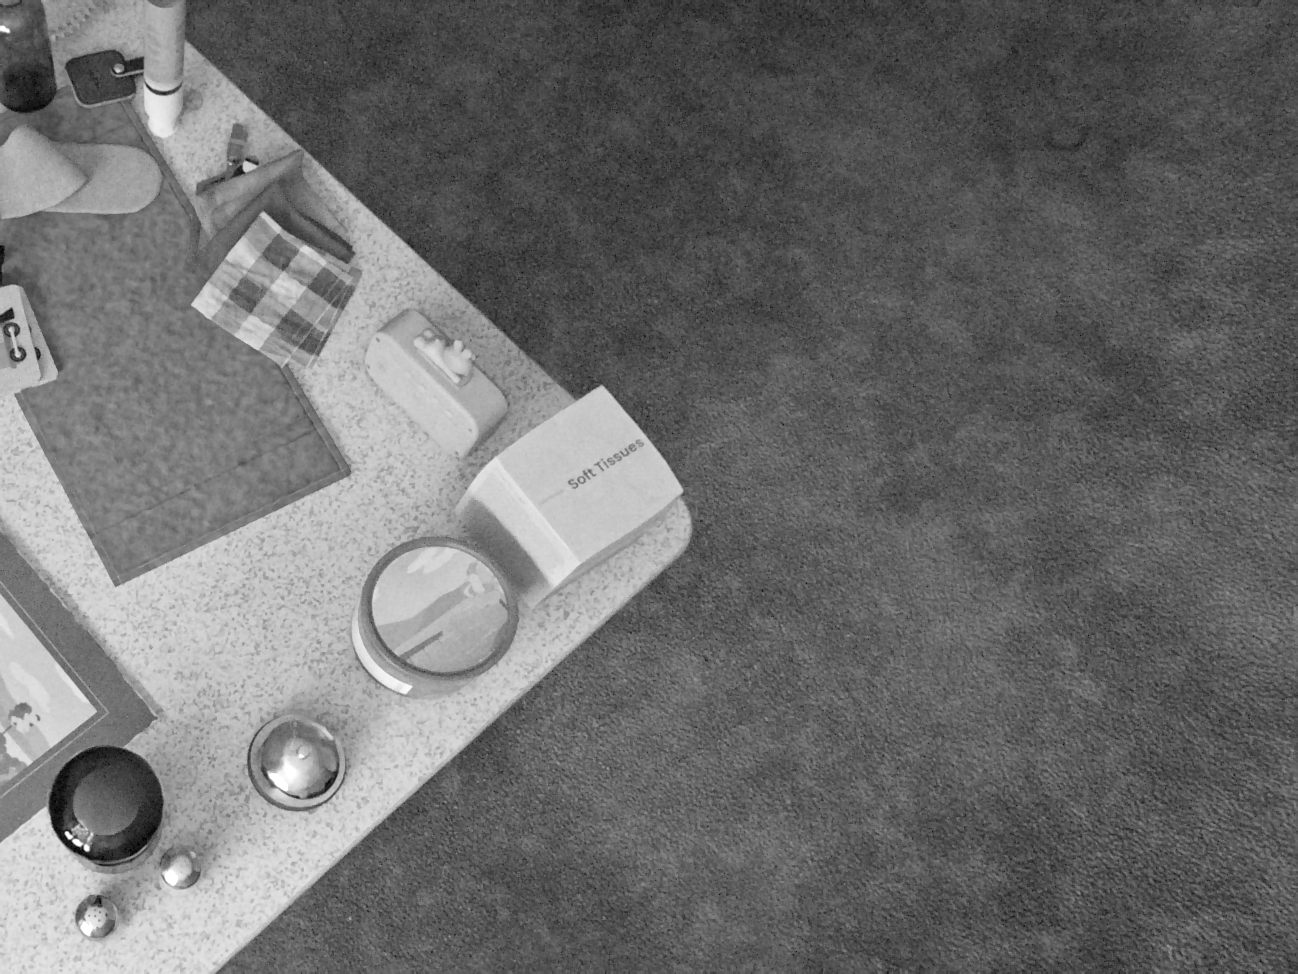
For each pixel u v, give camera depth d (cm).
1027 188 203.7
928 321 197.0
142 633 106.5
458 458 110.9
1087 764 176.4
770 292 198.8
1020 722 178.2
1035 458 190.0
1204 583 184.0
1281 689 179.4
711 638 182.3
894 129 207.4
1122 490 188.3
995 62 210.6
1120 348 195.1
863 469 189.8
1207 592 183.6
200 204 115.3
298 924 171.1
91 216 118.1
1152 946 169.4
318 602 107.2
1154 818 174.2
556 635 106.1
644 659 181.5
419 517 109.3
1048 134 206.4
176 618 106.9
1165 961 168.9
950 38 212.3
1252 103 206.2
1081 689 179.6
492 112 209.2
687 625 182.9
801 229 202.1
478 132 208.1
